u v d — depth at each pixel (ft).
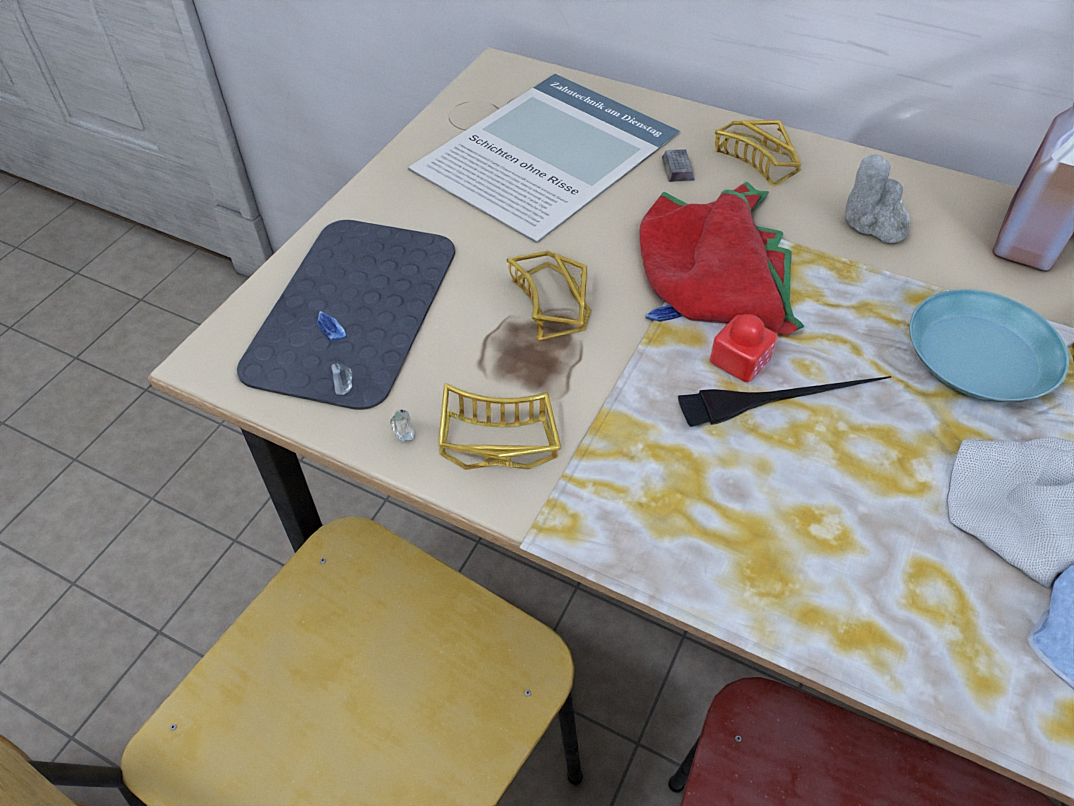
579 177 3.481
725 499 2.536
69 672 4.775
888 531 2.464
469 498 2.551
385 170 3.543
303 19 4.751
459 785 2.973
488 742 3.062
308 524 3.691
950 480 2.564
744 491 2.553
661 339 2.936
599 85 3.922
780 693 3.162
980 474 2.560
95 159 6.758
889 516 2.495
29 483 5.559
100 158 6.714
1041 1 3.082
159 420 5.869
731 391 2.763
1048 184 2.890
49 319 6.477
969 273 3.131
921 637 2.266
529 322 2.998
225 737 3.081
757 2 3.547
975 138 3.523
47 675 4.765
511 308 3.041
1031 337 2.884
